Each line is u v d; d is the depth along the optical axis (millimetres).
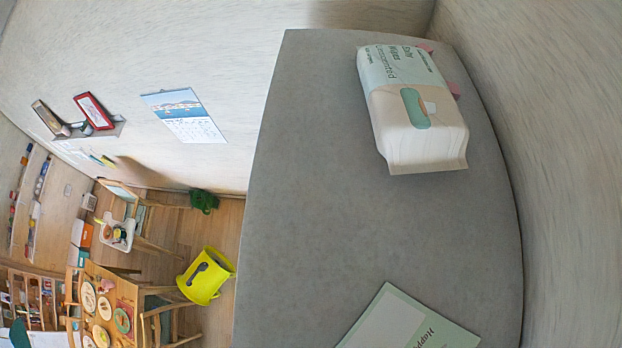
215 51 567
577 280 80
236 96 761
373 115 230
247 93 746
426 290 174
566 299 86
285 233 206
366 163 236
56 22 269
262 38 533
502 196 210
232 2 424
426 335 151
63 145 1183
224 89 725
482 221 199
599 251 62
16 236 668
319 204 218
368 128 257
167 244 1869
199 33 500
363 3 424
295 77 299
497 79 239
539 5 115
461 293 168
